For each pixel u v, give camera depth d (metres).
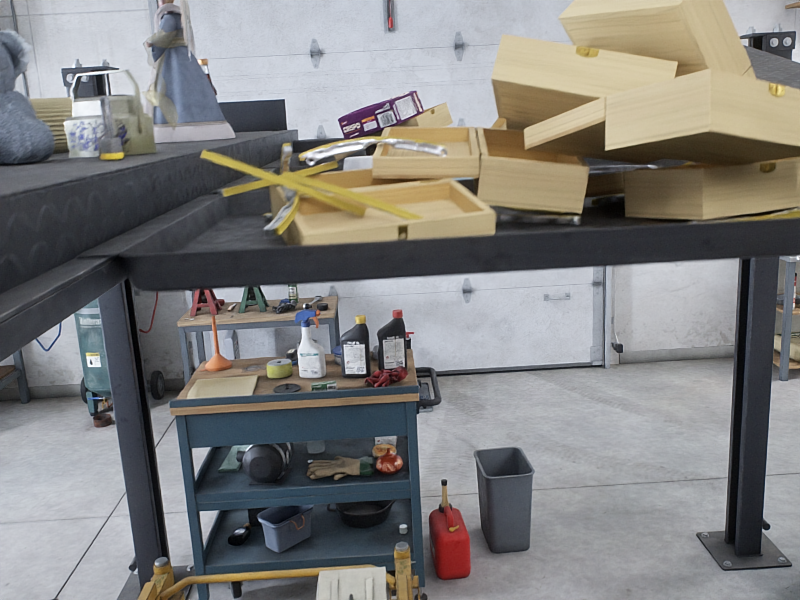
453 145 1.187
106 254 0.754
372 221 0.936
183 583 2.534
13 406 5.384
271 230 0.832
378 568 2.318
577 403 4.912
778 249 0.770
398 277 0.766
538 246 0.758
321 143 2.755
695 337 5.582
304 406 2.795
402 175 1.022
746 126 0.809
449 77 5.052
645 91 0.845
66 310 0.648
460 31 4.989
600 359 5.535
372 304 5.390
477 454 3.457
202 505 2.889
